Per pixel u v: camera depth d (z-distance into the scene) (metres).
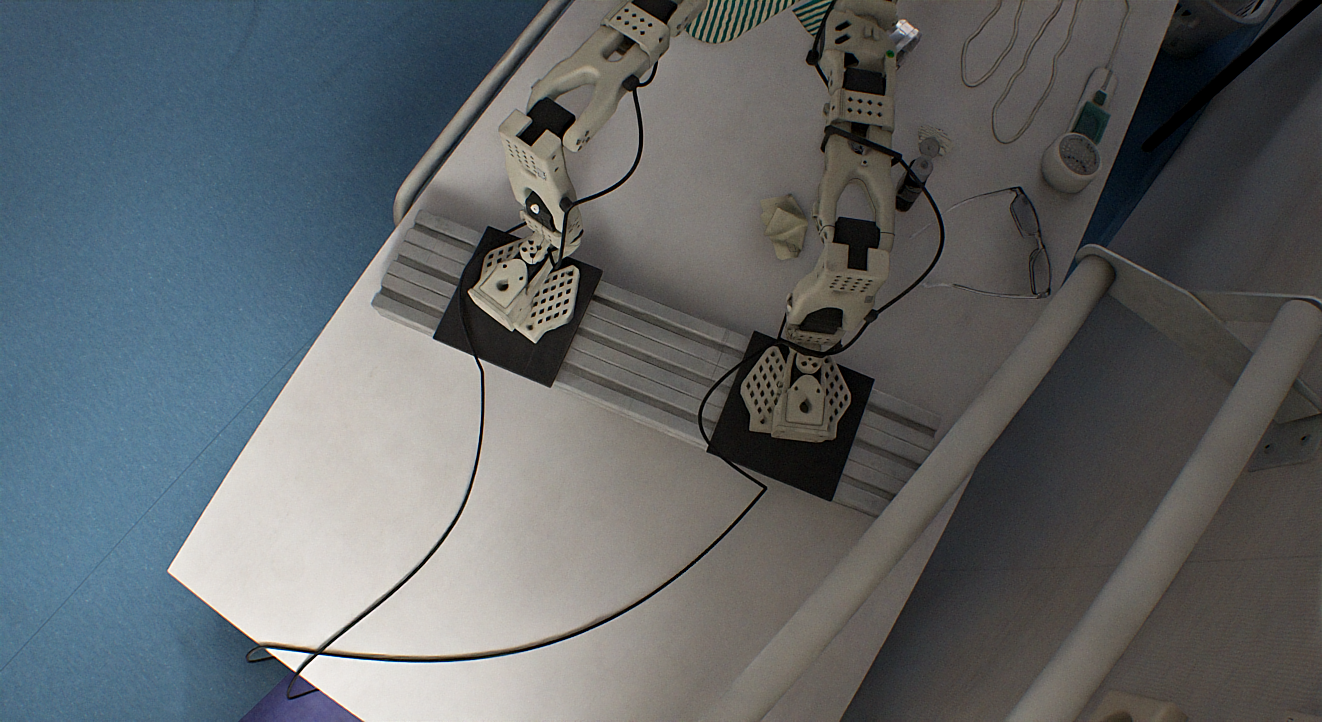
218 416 1.710
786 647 0.529
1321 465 0.495
